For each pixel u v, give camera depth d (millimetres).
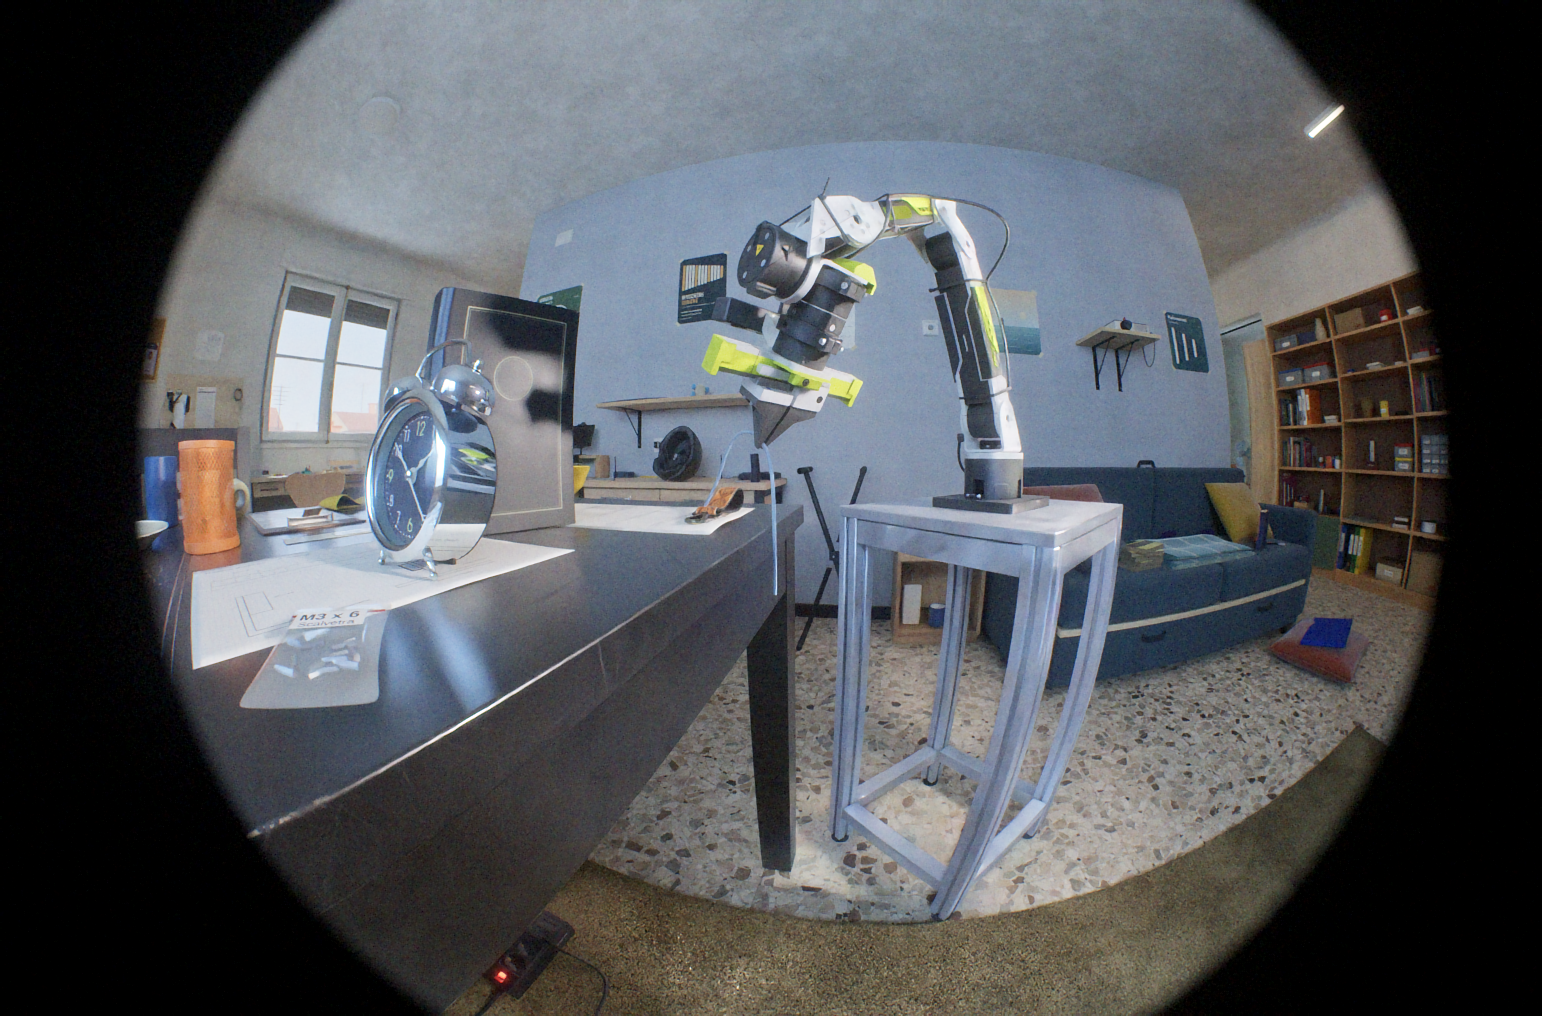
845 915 445
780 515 519
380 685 73
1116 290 1743
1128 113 1129
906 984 253
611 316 2306
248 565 96
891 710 1213
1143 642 1046
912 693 1310
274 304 1067
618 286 2294
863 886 519
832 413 2079
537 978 171
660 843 623
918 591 1770
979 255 1900
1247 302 2015
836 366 2067
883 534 578
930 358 1978
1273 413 1975
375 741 50
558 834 101
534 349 367
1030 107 1401
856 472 2065
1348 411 887
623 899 432
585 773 129
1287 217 1005
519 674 108
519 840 81
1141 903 233
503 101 1191
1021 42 956
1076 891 356
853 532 630
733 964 317
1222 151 951
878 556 2057
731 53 1257
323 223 1254
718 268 2168
